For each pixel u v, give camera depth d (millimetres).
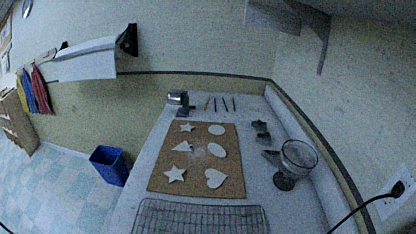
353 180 244
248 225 291
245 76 887
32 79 786
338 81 330
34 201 701
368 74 210
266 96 883
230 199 352
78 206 926
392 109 144
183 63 857
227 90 944
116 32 732
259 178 410
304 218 289
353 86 269
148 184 365
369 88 212
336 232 216
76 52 611
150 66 866
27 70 769
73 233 688
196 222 296
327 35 340
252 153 497
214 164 443
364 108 234
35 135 1296
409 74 82
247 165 452
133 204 313
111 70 705
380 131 180
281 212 314
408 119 97
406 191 70
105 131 1175
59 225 675
